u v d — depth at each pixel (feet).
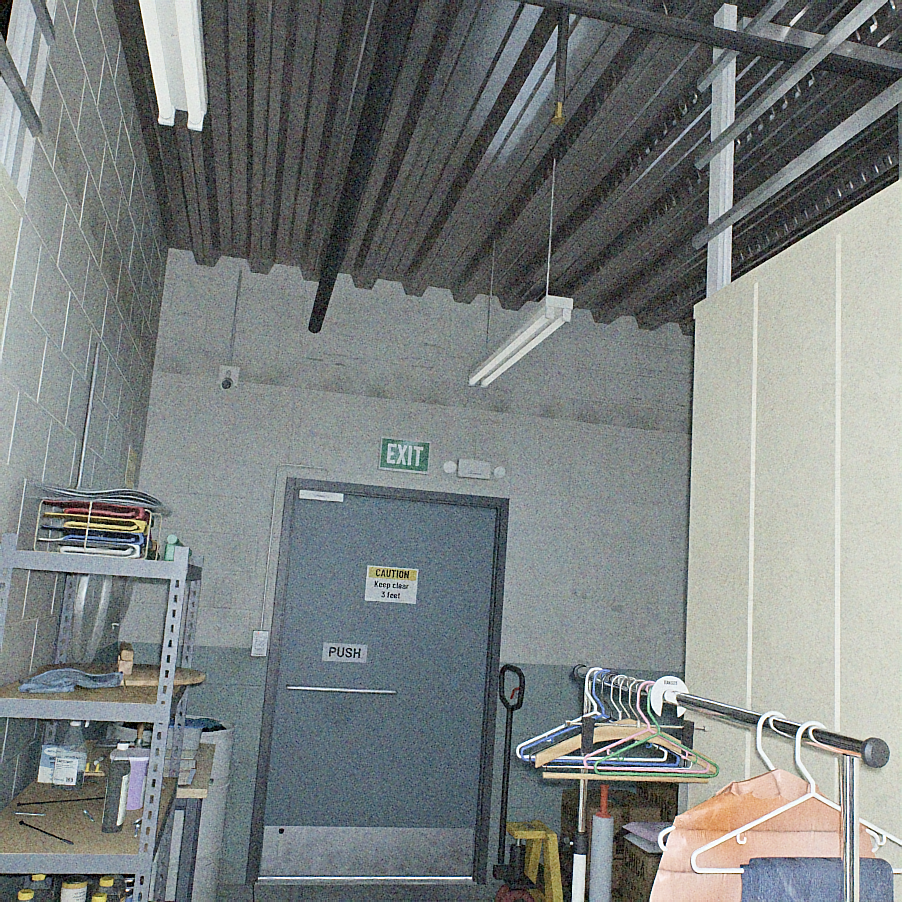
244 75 10.801
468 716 16.935
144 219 13.401
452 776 16.709
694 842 4.762
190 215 14.484
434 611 17.063
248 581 16.164
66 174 8.410
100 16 9.101
